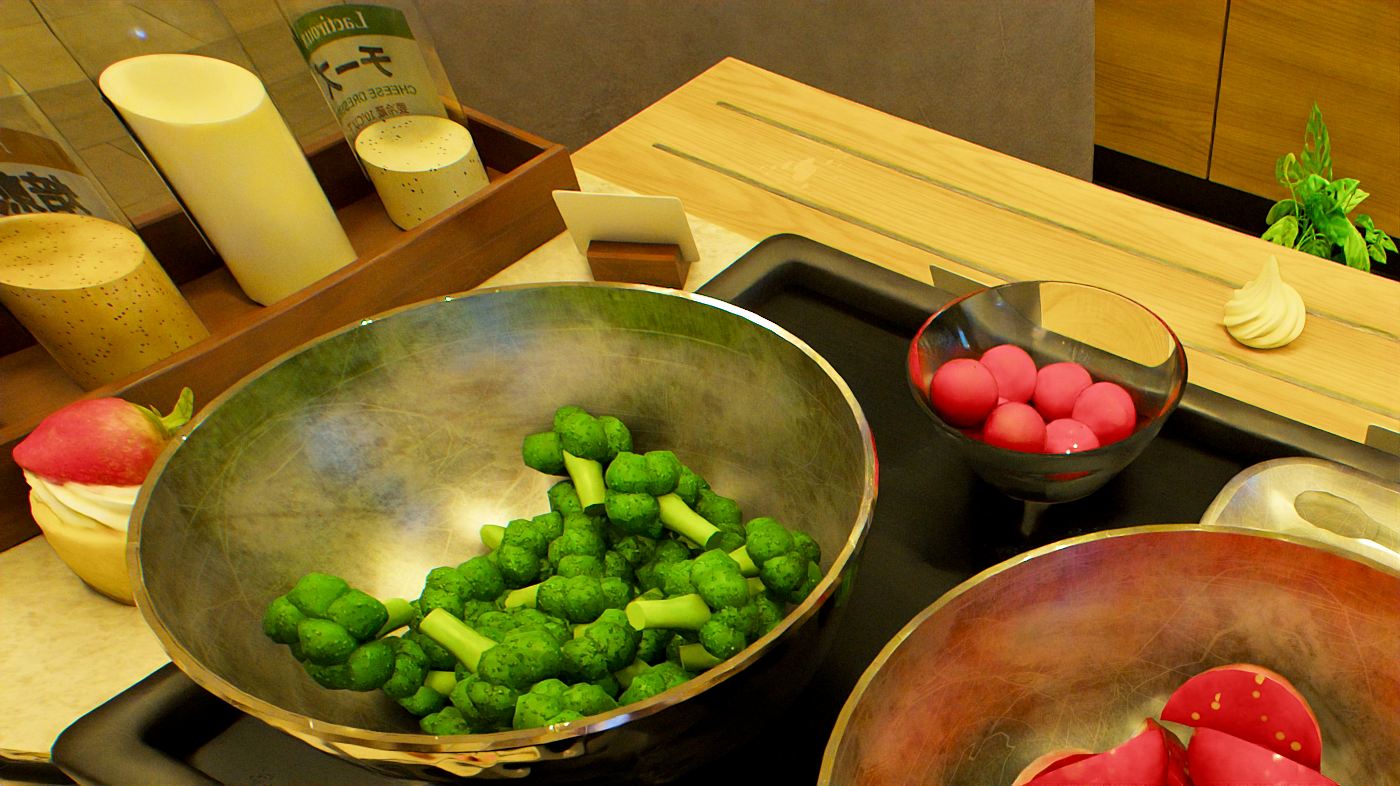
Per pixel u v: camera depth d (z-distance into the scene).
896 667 0.385
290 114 2.370
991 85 1.335
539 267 0.751
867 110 0.972
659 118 0.954
